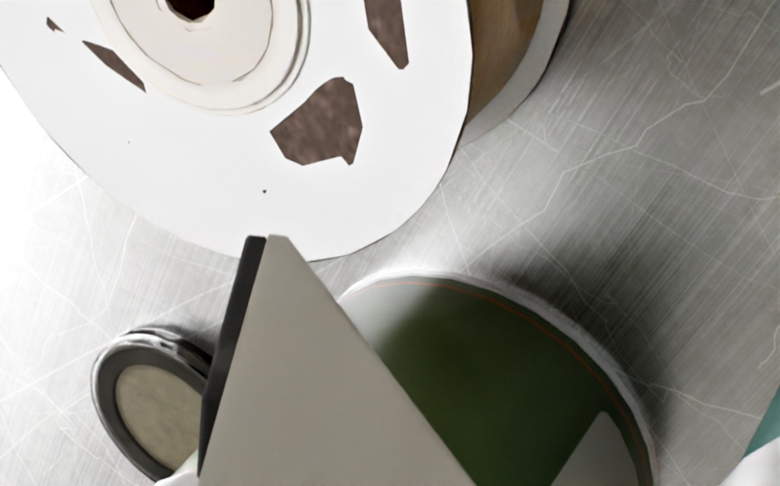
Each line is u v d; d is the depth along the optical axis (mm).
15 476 465
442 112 246
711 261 289
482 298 317
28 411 440
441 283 322
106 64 281
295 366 103
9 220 394
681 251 291
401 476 88
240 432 91
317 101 260
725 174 276
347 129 260
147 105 282
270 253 128
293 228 279
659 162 282
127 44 274
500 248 314
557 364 308
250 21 256
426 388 294
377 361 106
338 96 257
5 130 375
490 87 270
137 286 381
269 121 268
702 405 309
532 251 310
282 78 259
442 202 315
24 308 412
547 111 289
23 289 408
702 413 310
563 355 311
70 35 282
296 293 118
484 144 301
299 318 113
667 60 270
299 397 98
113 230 374
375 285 332
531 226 306
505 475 286
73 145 297
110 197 368
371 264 335
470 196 310
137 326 390
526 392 300
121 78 281
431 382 295
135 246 373
